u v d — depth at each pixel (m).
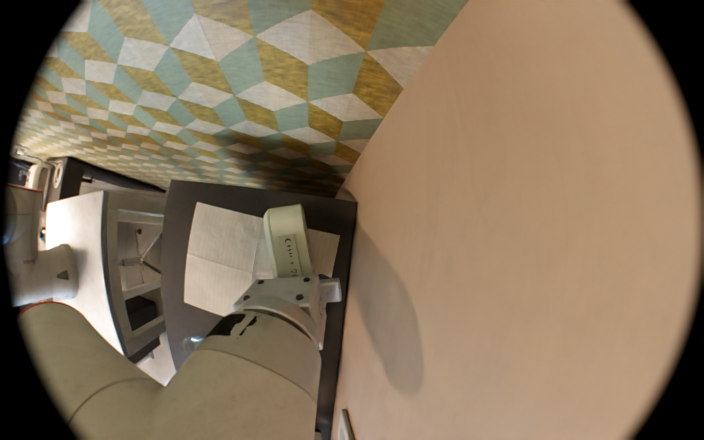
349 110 0.197
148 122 0.166
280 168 0.434
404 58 0.112
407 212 0.126
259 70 0.128
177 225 0.212
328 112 0.204
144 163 0.354
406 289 0.112
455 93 0.077
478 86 0.060
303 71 0.136
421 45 0.095
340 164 0.381
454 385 0.052
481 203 0.063
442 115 0.090
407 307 0.106
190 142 0.268
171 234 0.208
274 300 0.109
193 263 0.217
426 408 0.061
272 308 0.100
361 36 0.096
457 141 0.078
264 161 0.388
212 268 0.225
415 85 0.125
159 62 0.076
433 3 0.058
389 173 0.169
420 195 0.111
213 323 0.218
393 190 0.156
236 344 0.061
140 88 0.094
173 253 0.207
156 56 0.067
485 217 0.060
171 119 0.179
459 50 0.068
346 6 0.070
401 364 0.096
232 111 0.192
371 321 0.161
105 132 0.136
